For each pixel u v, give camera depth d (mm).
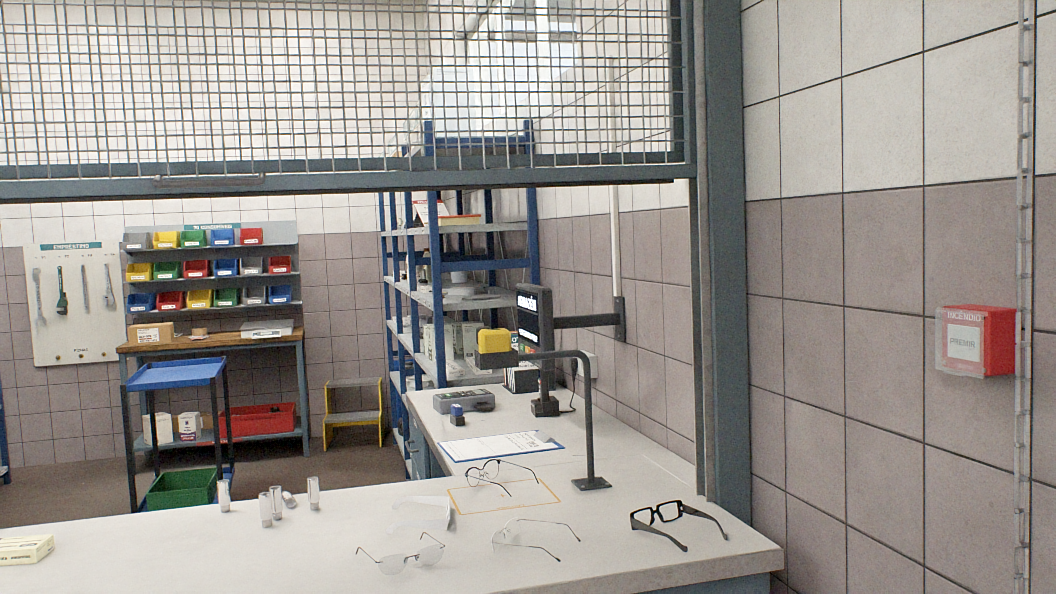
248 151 6139
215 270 5903
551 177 1681
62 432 5967
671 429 2240
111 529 1812
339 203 6331
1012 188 1093
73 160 5852
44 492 5264
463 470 2144
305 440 5828
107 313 5965
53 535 1790
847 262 1445
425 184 1618
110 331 5979
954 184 1192
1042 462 1075
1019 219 890
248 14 6068
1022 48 866
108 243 5932
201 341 5590
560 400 2963
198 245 5863
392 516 1816
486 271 4598
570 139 2947
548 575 1470
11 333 5837
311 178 1564
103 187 1476
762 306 1734
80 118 5843
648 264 2322
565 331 3165
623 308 2521
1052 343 1048
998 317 1085
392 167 1653
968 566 1213
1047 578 1079
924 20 1228
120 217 5956
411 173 1610
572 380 2915
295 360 6337
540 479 2036
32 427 5916
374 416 6029
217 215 6119
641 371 2426
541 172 1675
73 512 4837
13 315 5831
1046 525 1075
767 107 1665
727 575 1518
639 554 1546
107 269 5912
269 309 6245
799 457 1634
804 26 1524
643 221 2337
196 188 1515
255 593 1449
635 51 2313
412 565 1542
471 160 1692
